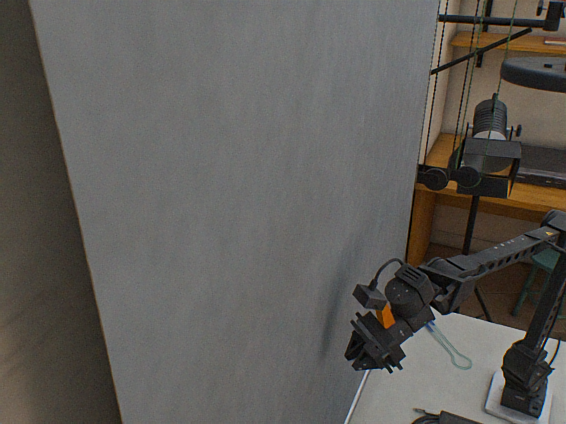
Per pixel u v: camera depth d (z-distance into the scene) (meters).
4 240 0.491
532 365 1.355
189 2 0.428
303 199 0.766
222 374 0.628
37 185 0.513
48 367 0.575
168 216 0.459
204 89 0.472
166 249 0.466
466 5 2.792
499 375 1.567
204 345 0.570
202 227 0.516
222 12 0.475
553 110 2.845
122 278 0.418
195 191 0.491
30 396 0.559
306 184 0.765
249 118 0.561
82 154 0.354
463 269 0.987
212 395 0.614
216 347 0.598
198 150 0.482
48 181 0.524
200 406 0.591
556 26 1.627
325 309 0.997
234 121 0.533
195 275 0.522
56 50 0.319
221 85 0.497
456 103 3.029
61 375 0.596
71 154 0.345
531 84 0.916
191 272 0.514
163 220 0.453
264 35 0.556
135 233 0.422
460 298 0.982
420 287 0.918
